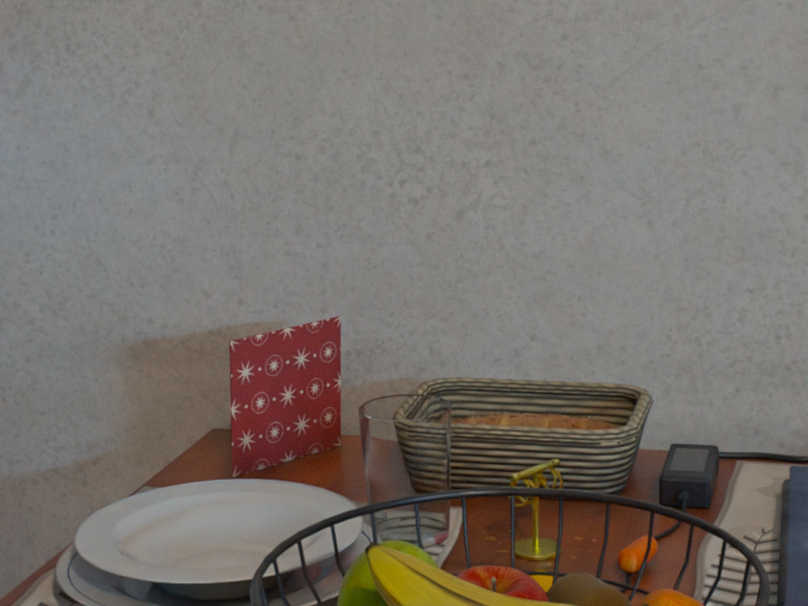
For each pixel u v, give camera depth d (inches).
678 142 57.75
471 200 60.08
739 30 56.39
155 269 63.83
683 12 56.72
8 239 65.12
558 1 57.69
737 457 57.26
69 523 67.32
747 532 50.04
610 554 48.99
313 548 45.36
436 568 36.90
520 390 58.31
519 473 48.28
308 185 61.51
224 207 62.54
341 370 62.84
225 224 62.68
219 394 64.34
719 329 58.87
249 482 51.00
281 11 60.26
